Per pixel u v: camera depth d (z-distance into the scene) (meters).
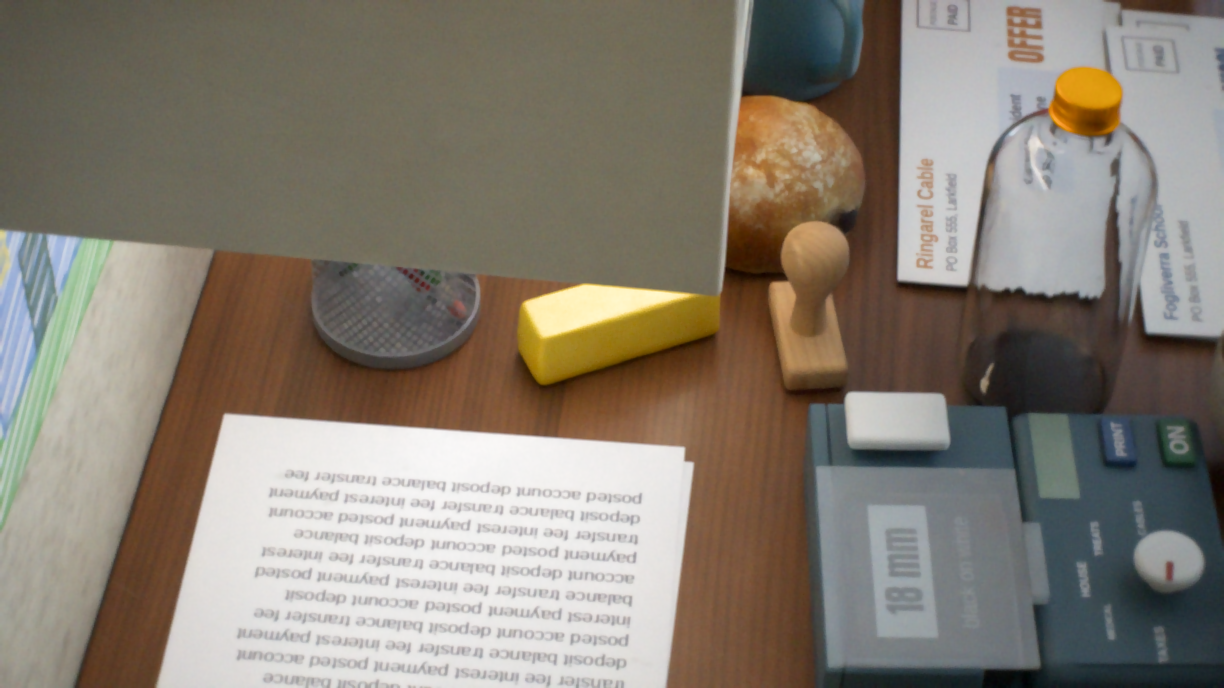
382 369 1.172
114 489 1.083
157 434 1.141
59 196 0.639
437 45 0.589
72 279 0.986
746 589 1.081
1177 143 1.287
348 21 0.587
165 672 1.041
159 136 0.620
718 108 0.593
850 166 1.216
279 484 1.117
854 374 1.174
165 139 0.621
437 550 1.091
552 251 0.632
